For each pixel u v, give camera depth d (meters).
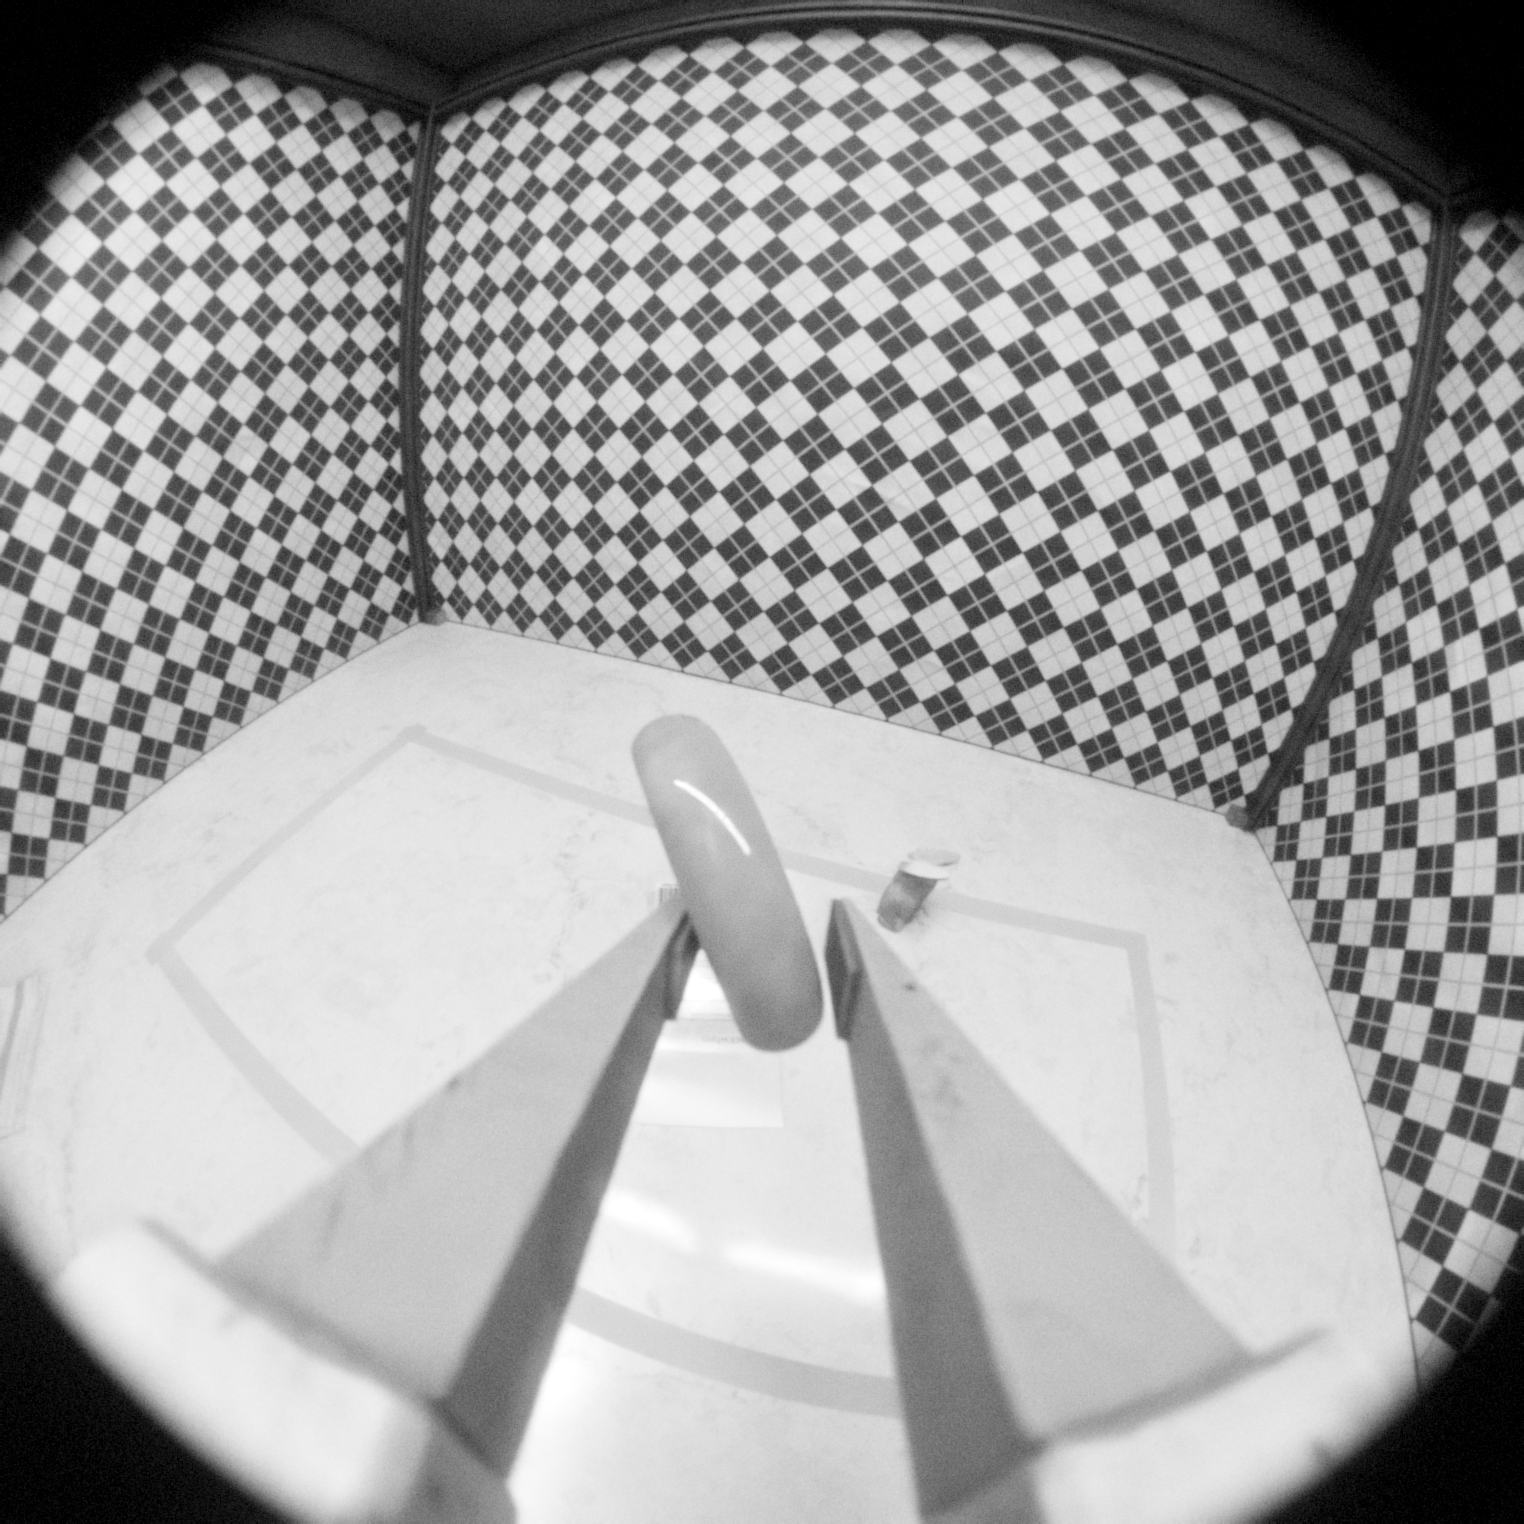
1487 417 0.193
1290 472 0.432
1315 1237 0.189
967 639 0.696
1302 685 0.551
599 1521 0.084
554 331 0.611
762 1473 0.123
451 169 0.467
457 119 0.409
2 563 0.179
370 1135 0.256
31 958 0.203
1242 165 0.246
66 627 0.282
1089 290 0.420
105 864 0.336
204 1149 0.188
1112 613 0.614
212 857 0.405
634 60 0.346
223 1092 0.230
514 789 0.587
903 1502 0.104
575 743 0.672
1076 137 0.309
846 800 0.640
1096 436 0.512
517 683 0.779
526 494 0.764
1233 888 0.555
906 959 0.462
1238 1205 0.237
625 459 0.696
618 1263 0.231
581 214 0.503
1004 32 0.238
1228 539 0.509
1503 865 0.201
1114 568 0.585
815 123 0.382
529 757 0.638
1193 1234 0.228
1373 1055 0.292
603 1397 0.154
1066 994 0.432
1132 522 0.549
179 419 0.347
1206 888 0.554
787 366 0.577
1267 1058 0.349
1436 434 0.277
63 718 0.296
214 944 0.328
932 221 0.430
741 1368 0.182
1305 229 0.256
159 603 0.411
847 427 0.600
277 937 0.361
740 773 0.091
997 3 0.458
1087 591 0.612
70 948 0.240
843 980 0.081
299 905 0.396
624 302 0.571
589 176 0.467
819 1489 0.114
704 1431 0.144
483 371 0.666
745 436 0.639
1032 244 0.411
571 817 0.564
